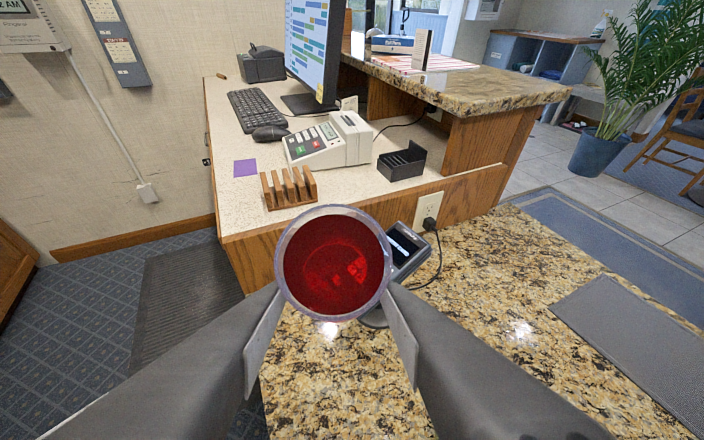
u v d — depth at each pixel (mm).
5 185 1253
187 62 1265
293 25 936
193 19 1186
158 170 1489
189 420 57
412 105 927
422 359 84
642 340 485
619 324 508
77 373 1113
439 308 532
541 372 444
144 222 1628
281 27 1337
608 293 561
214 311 1334
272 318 118
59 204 1388
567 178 2398
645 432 384
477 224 731
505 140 636
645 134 2978
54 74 1109
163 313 1320
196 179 1606
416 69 684
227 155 688
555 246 671
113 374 1112
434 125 874
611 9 2865
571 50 3325
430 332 93
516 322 511
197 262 1574
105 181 1414
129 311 1332
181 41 1212
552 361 457
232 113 927
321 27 724
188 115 1394
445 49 3799
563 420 57
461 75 662
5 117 1123
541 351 470
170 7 1134
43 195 1337
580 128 3251
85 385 1080
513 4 3656
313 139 649
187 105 1366
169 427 54
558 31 3418
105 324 1278
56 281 1460
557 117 3335
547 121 3496
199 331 92
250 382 87
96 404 60
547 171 2489
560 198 2154
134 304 1362
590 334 492
